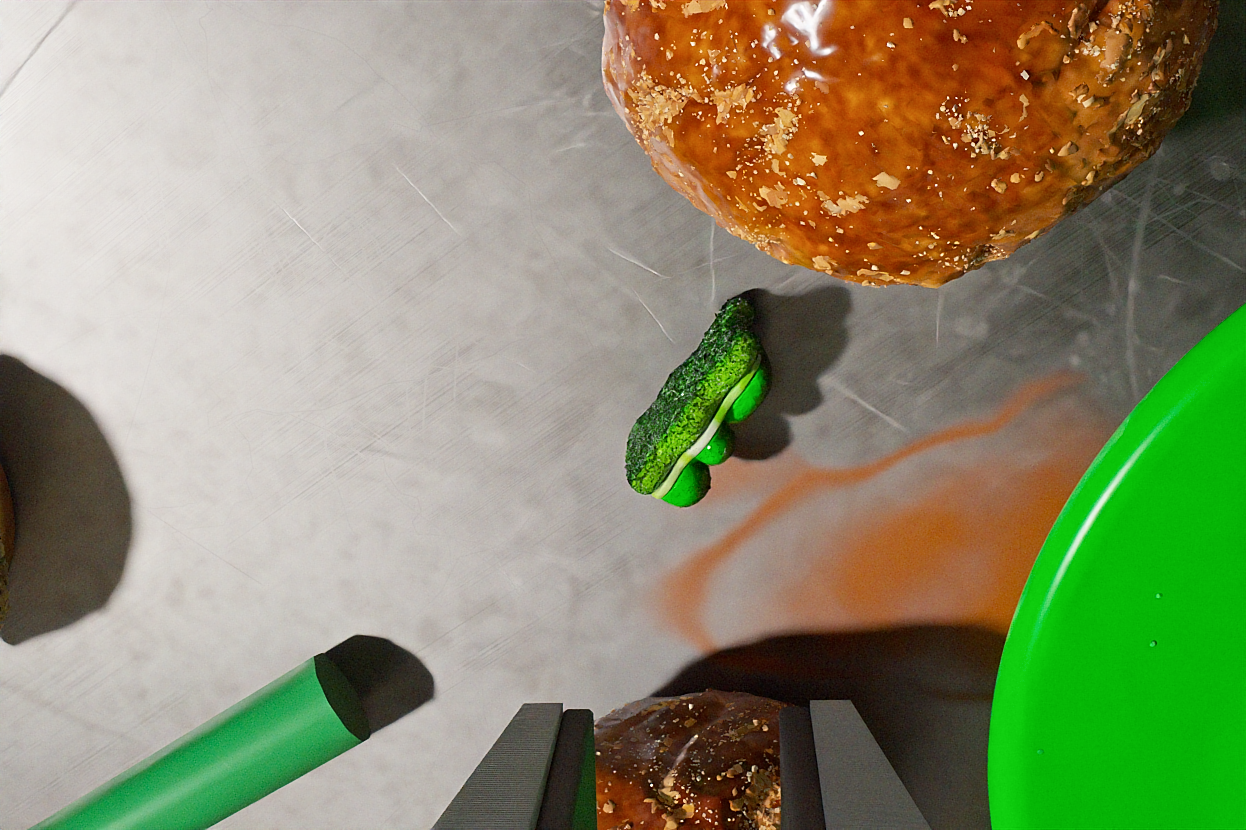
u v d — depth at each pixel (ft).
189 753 1.072
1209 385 0.717
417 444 1.037
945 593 1.016
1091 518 0.746
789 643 1.043
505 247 0.987
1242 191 0.910
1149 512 0.742
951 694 1.038
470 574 1.061
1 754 1.163
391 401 1.030
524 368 1.010
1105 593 0.758
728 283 0.973
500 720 1.093
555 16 0.938
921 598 1.019
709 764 0.934
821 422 0.992
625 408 1.008
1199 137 0.904
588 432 1.017
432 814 1.125
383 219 0.992
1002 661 0.787
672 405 0.961
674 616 1.047
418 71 0.960
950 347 0.965
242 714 1.069
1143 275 0.934
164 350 1.042
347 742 1.060
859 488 1.002
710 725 0.968
